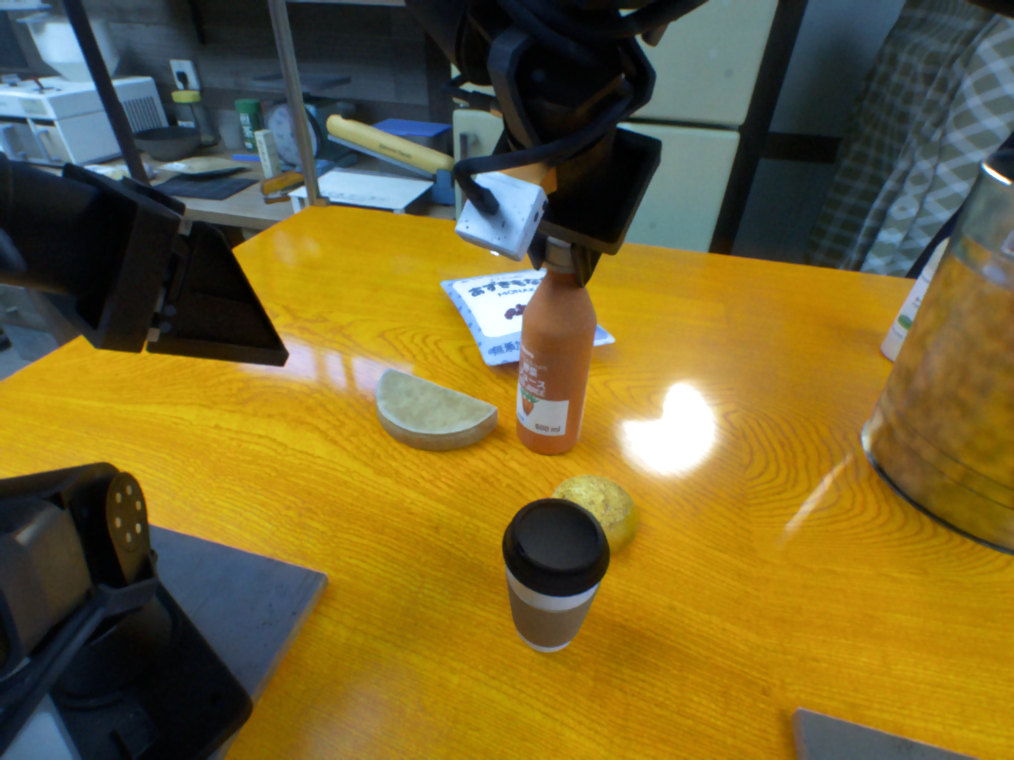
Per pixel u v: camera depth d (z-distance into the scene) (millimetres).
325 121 1503
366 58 1594
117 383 588
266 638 353
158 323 271
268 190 1340
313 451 512
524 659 359
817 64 1324
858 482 498
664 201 1011
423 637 369
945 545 443
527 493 477
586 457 515
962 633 382
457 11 245
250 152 1749
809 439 545
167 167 1460
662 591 403
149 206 239
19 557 217
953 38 889
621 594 400
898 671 359
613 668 356
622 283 821
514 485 484
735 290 812
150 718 303
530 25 215
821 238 1292
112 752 291
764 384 619
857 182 1195
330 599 390
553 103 223
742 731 328
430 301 758
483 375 618
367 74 1621
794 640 375
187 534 418
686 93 899
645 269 864
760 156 1473
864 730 318
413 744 317
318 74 1567
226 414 551
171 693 315
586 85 221
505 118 270
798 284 835
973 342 395
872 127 1140
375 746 316
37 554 229
